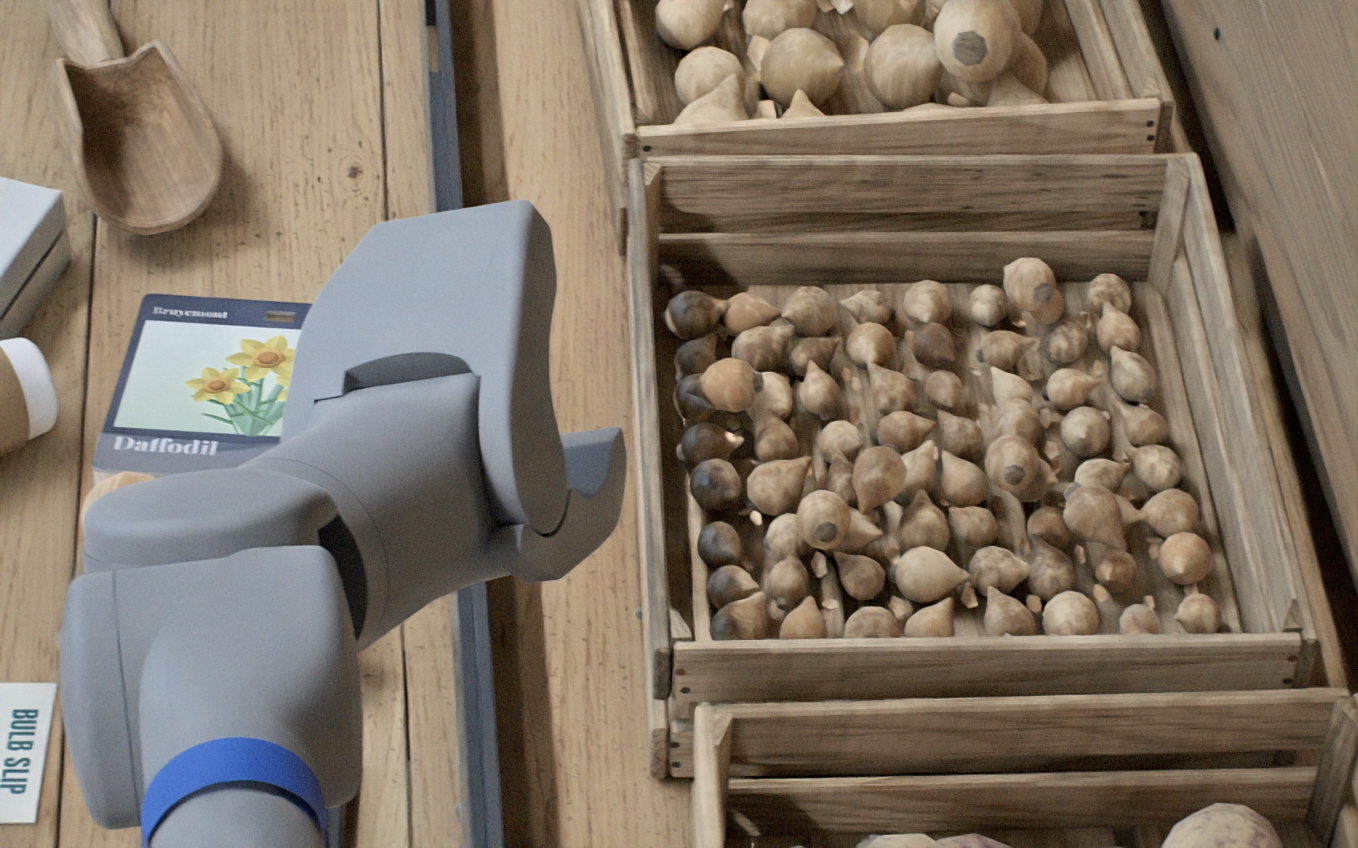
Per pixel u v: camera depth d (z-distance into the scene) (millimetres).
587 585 1398
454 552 962
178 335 1498
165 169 1573
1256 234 1516
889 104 1620
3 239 1486
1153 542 1400
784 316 1483
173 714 757
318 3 1697
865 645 1266
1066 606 1352
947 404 1455
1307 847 1294
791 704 1243
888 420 1439
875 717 1244
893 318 1508
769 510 1407
